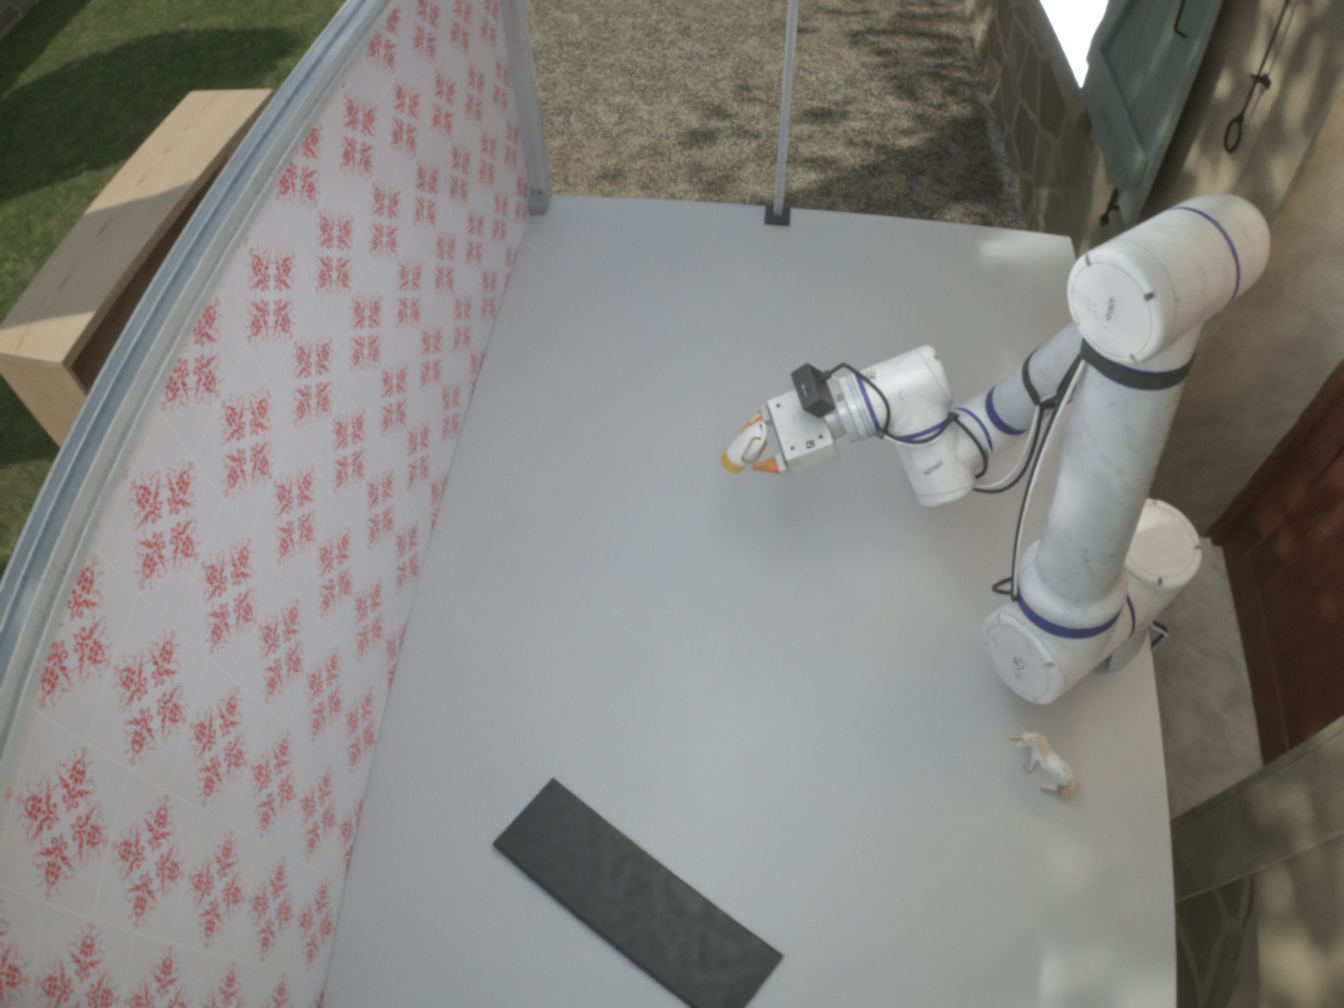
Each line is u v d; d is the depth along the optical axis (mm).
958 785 1357
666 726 1416
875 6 4363
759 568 1570
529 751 1392
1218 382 2015
